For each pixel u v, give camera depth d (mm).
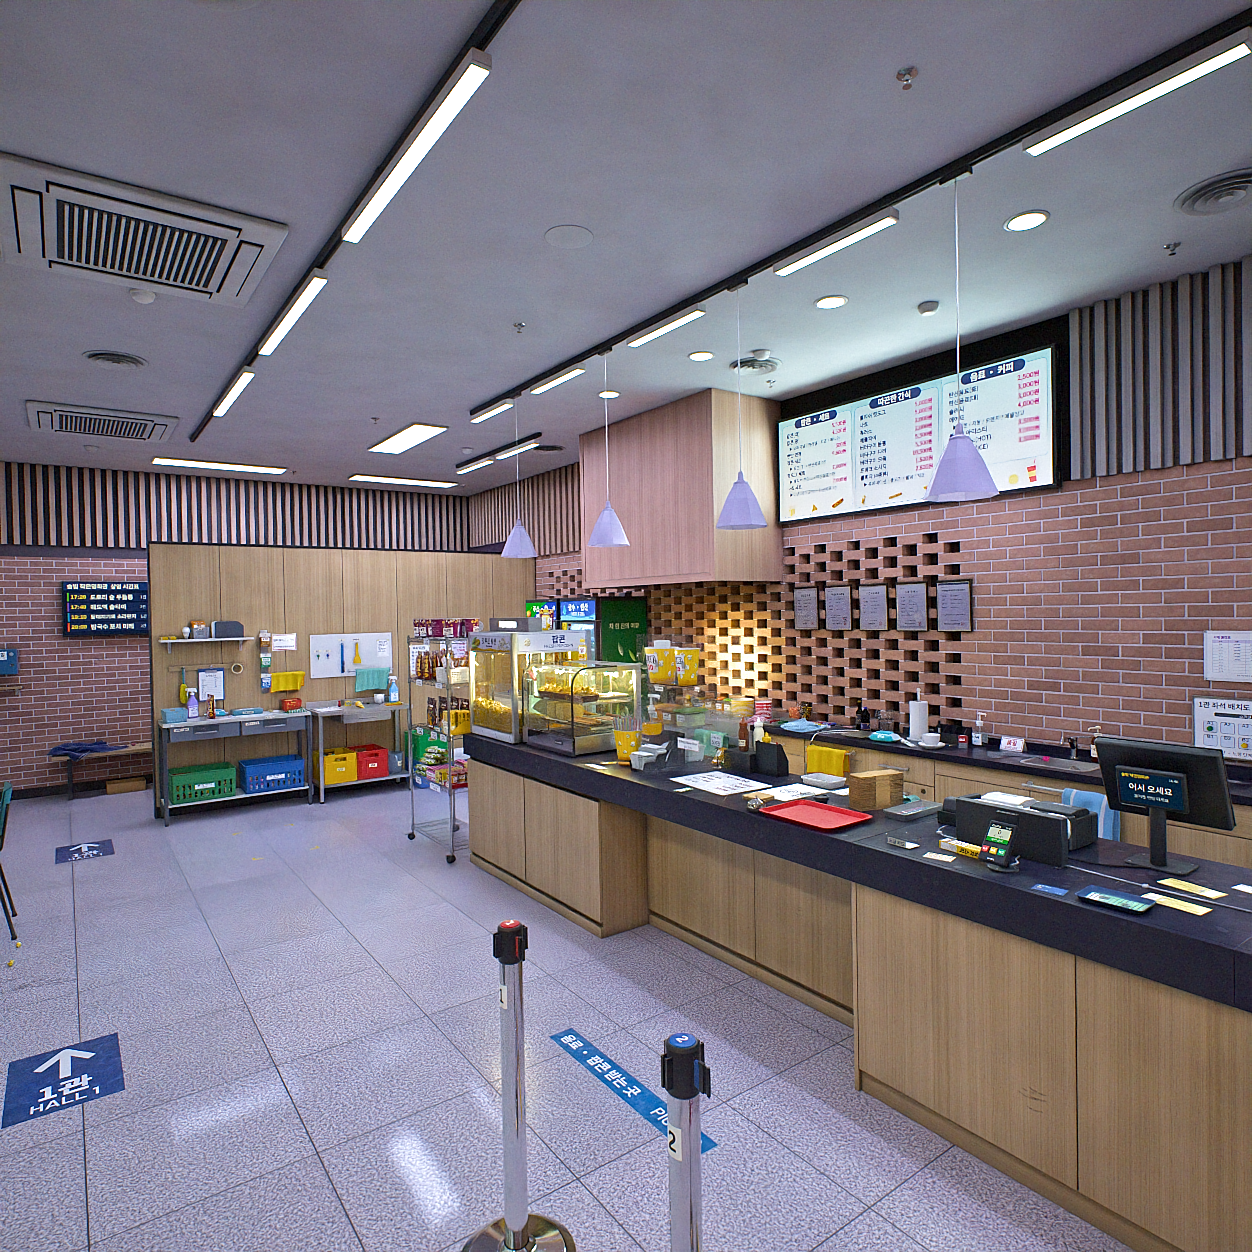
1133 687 4006
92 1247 2163
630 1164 2447
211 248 3216
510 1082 2045
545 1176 2402
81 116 2416
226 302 3774
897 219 2974
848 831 2903
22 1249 2161
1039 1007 2262
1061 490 4271
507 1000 2043
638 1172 2412
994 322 4335
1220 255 3545
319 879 5155
